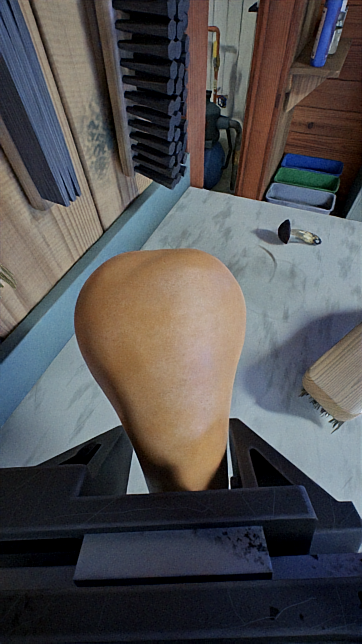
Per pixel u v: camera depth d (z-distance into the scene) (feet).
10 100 0.567
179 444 0.305
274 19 3.037
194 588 0.164
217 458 0.333
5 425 0.915
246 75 5.505
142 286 0.271
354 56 4.709
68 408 0.940
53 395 0.969
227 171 7.147
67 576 0.196
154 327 0.264
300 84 3.966
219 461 0.337
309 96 5.351
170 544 0.192
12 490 0.229
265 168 4.292
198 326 0.272
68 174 0.723
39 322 0.915
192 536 0.195
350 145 5.669
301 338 1.063
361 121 5.315
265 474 0.336
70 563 0.225
